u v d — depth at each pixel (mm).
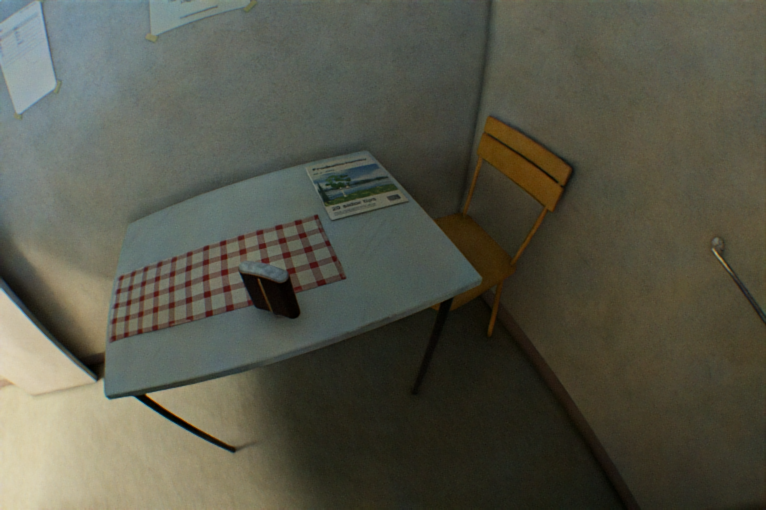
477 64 979
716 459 240
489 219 1312
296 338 527
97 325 882
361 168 934
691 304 454
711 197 350
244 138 826
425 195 1337
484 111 1111
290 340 523
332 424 1048
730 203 292
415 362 1264
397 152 1124
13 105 219
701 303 417
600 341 838
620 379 741
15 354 465
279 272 471
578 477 776
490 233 1333
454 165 1292
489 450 958
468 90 1052
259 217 763
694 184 396
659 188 519
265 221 752
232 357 485
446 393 1158
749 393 202
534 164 894
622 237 694
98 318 869
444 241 720
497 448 960
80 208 597
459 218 1237
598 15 452
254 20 584
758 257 221
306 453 946
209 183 859
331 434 1016
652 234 579
